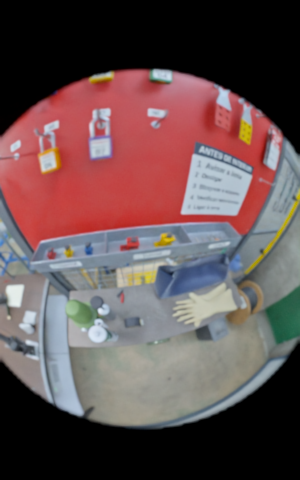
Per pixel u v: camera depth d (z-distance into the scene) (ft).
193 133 0.516
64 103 0.205
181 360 2.938
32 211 0.685
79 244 1.059
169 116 0.421
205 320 1.533
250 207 1.098
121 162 0.639
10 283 2.175
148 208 0.946
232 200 0.993
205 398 1.459
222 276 1.946
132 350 3.269
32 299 2.061
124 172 0.696
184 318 1.547
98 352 3.083
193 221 1.135
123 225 1.024
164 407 1.444
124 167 0.669
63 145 0.442
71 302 1.189
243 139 0.425
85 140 0.468
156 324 1.537
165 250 0.938
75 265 0.864
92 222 0.933
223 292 1.820
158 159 0.660
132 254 0.898
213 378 2.117
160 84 0.198
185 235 1.080
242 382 1.438
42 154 0.370
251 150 0.546
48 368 1.463
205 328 3.005
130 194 0.828
